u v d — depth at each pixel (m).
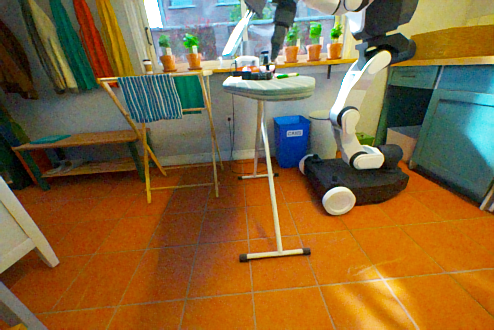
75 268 1.060
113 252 1.143
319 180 1.371
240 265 1.010
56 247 1.204
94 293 0.929
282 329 0.752
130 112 1.231
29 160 1.709
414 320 0.750
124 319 0.820
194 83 1.454
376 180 1.336
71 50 1.622
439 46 1.450
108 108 1.899
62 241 1.246
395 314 0.772
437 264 0.946
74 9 1.528
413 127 2.059
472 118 1.242
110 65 1.702
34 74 1.738
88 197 1.696
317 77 1.884
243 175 1.867
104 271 1.031
